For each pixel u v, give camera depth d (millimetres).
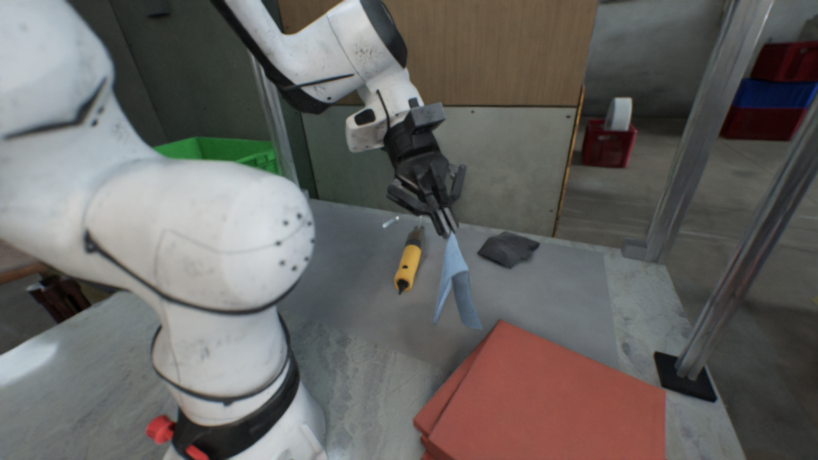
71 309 1080
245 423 305
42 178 191
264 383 312
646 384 363
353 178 1322
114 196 205
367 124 434
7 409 477
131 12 1429
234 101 1410
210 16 1254
